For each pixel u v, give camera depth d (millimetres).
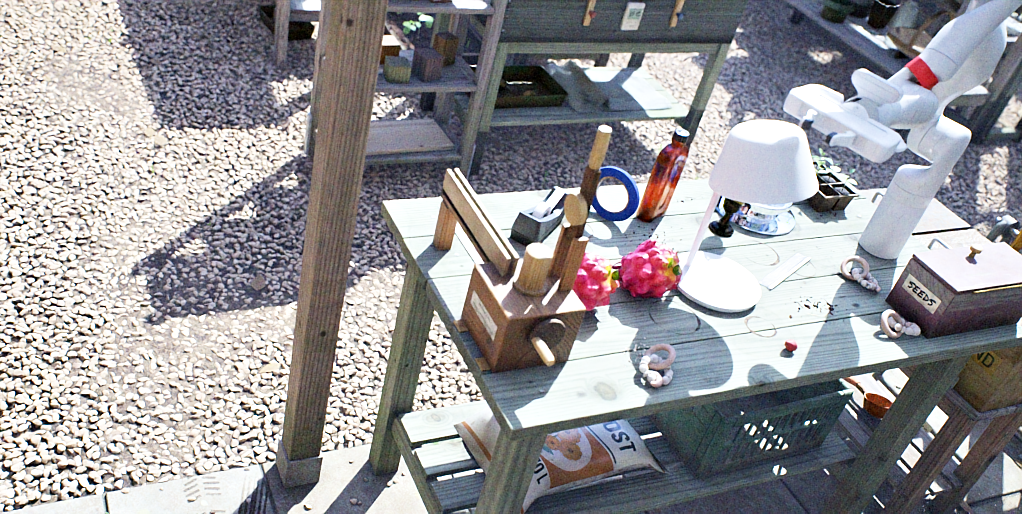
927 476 2454
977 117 4682
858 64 5360
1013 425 2457
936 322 1969
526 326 1592
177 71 3777
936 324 1971
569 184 3705
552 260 1658
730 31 3668
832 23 4944
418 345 2143
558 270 1674
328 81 1701
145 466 2269
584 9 3332
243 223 3090
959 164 4571
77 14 3955
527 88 3822
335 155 1758
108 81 3590
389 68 3152
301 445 2233
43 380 2411
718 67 3761
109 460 2259
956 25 1770
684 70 4802
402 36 4150
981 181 4474
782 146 1732
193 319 2691
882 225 2178
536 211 1969
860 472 2394
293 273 2939
